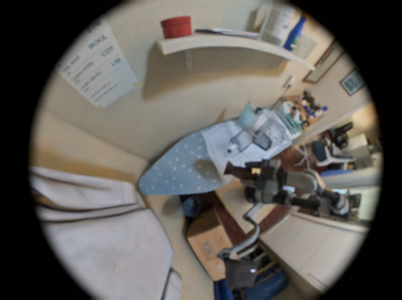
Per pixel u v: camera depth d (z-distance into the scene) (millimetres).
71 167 127
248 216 419
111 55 85
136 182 493
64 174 56
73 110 110
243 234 1076
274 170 174
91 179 118
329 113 536
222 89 405
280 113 578
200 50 191
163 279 125
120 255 98
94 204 106
